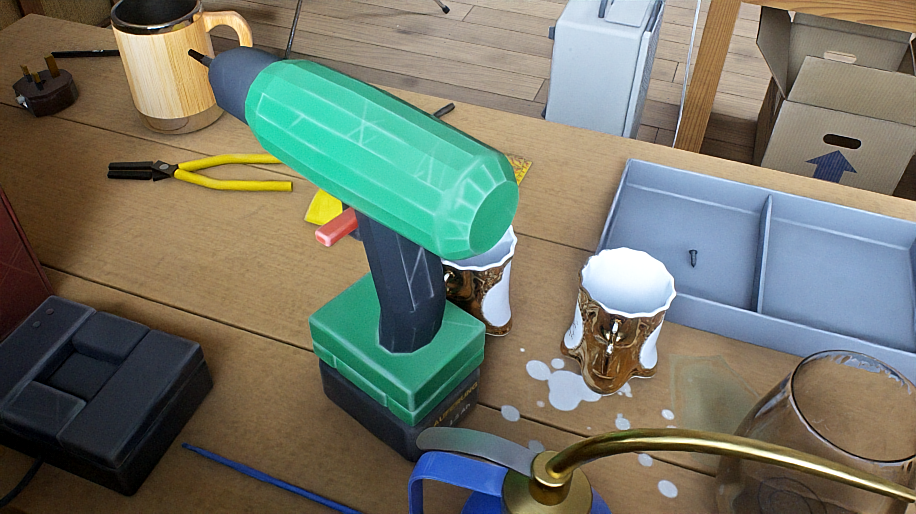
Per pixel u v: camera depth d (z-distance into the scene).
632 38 1.706
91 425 0.423
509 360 0.520
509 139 0.712
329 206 0.612
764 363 0.522
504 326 0.529
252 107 0.374
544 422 0.486
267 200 0.641
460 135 0.332
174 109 0.688
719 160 0.694
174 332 0.533
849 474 0.252
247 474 0.450
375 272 0.386
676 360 0.521
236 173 0.668
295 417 0.483
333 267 0.584
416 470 0.350
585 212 0.637
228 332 0.534
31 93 0.715
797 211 0.618
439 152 0.322
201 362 0.478
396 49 2.635
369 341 0.428
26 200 0.636
